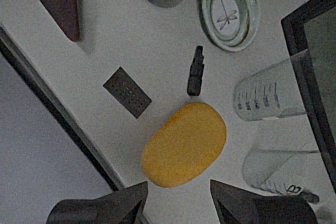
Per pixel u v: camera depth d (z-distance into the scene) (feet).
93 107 0.802
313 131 1.382
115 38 0.820
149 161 0.753
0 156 0.861
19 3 0.698
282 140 1.286
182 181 0.777
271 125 1.235
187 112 0.826
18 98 0.869
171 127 0.794
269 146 1.244
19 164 0.887
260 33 1.131
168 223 0.989
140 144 0.894
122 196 0.389
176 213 1.004
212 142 0.805
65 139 0.946
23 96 0.875
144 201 0.496
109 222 0.316
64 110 2.480
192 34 0.961
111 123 0.835
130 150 0.877
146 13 0.864
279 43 1.195
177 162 0.752
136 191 0.437
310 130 1.384
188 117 0.816
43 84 2.382
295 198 0.282
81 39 0.772
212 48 1.013
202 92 1.010
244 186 1.186
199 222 1.069
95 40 0.791
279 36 1.190
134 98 0.829
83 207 0.289
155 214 0.955
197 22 0.967
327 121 1.331
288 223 0.263
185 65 0.958
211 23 0.962
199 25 0.972
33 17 0.713
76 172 0.976
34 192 0.916
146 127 0.900
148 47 0.877
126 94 0.815
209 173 1.072
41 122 0.905
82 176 0.988
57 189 0.950
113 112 0.835
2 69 0.846
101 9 0.794
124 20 0.830
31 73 2.386
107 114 0.826
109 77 0.819
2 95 0.850
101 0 0.792
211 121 0.830
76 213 0.284
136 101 0.834
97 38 0.793
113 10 0.811
